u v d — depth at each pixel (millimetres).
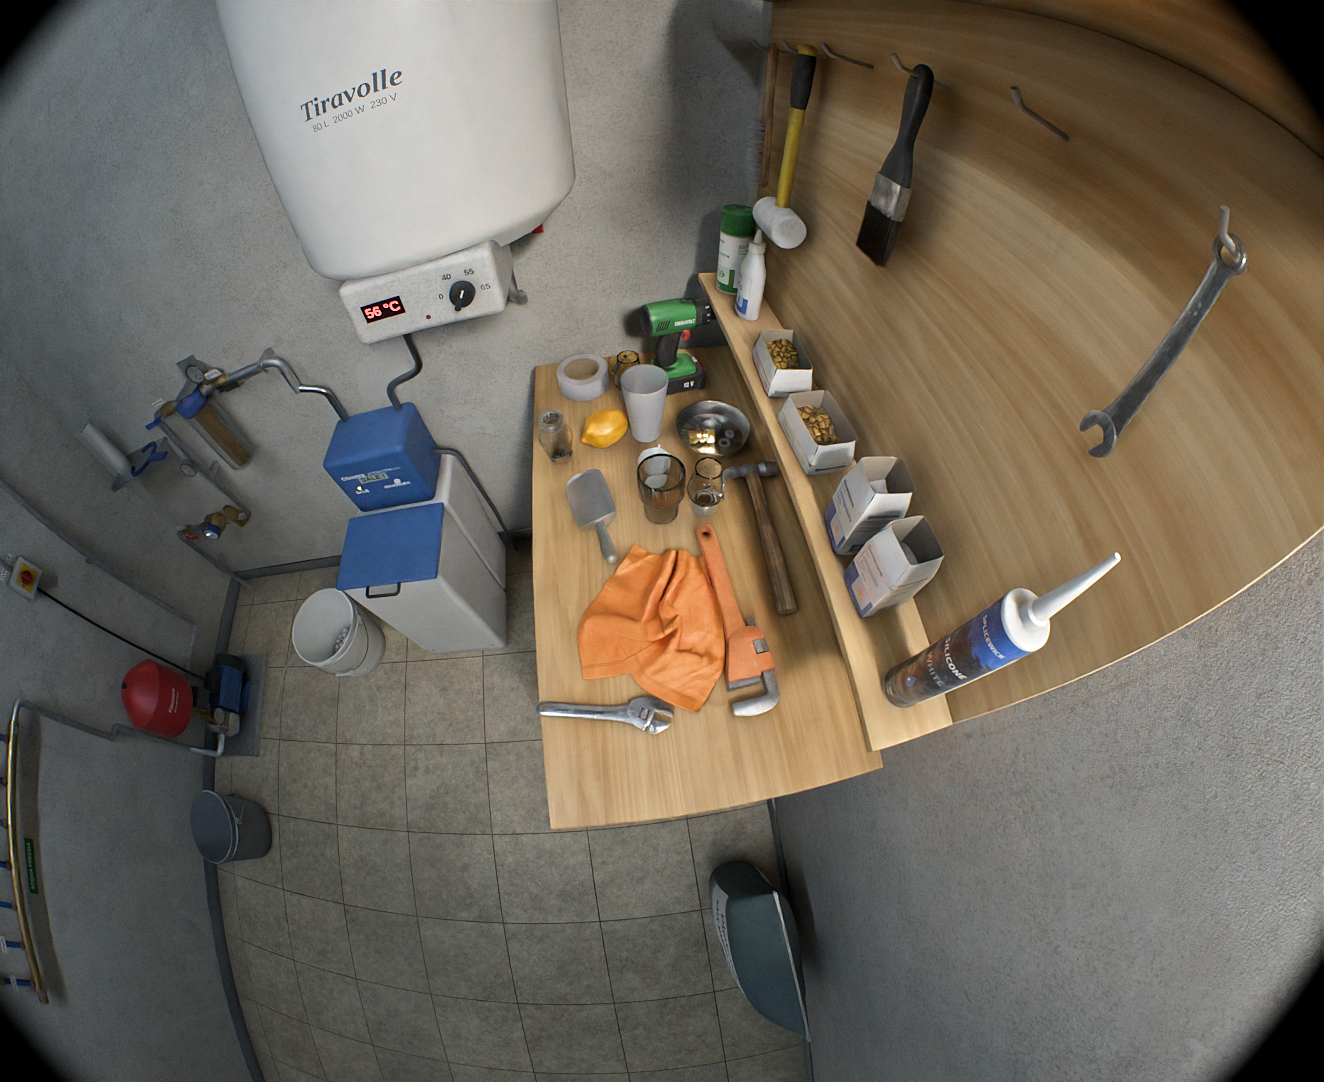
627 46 491
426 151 336
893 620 479
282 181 322
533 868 1236
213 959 749
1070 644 253
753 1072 790
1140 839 153
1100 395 201
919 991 390
